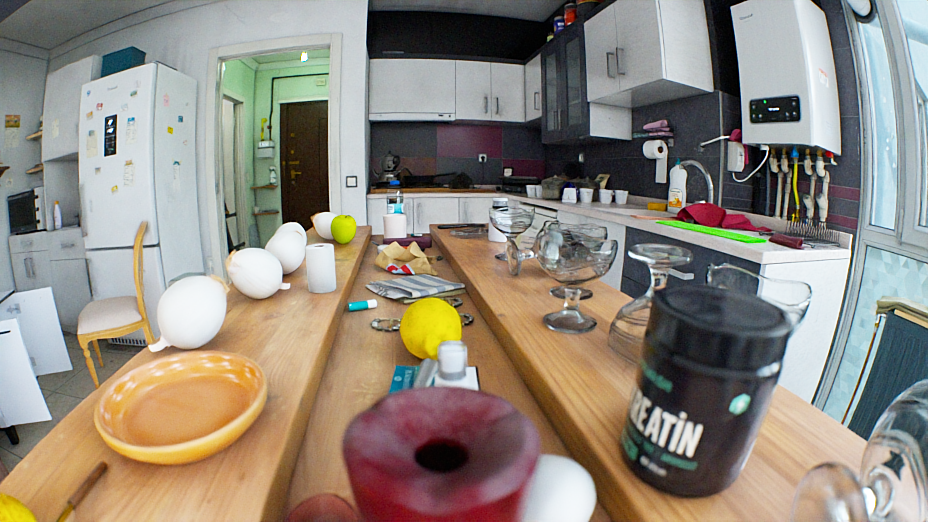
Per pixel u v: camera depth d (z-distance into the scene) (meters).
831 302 0.771
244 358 0.314
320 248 0.590
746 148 1.302
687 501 0.173
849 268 0.900
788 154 1.186
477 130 3.334
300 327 0.463
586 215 1.569
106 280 1.827
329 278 0.608
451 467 0.215
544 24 3.147
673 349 0.181
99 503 0.138
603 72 1.768
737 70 1.291
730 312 0.179
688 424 0.171
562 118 2.342
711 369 0.162
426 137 3.289
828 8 0.722
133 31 2.030
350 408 0.352
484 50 3.167
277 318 0.490
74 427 0.197
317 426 0.319
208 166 2.417
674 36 1.268
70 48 1.883
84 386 1.425
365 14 2.347
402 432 0.177
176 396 0.266
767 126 1.058
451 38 3.104
